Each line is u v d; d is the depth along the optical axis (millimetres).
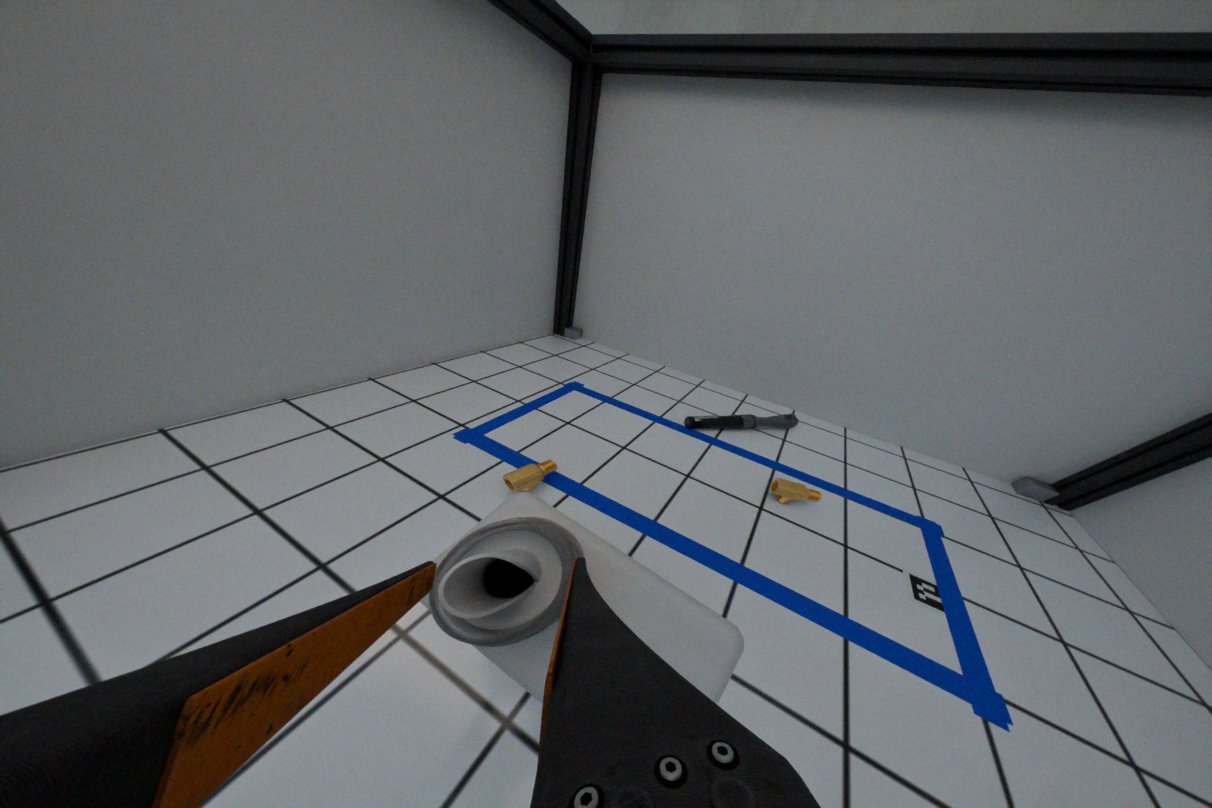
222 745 51
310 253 429
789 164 534
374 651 255
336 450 426
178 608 257
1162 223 404
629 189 669
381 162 435
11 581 254
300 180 385
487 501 397
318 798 192
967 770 253
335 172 405
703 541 400
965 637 349
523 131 562
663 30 611
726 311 719
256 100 331
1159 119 367
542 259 762
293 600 275
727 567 374
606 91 593
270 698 59
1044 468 607
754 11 546
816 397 734
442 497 391
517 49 487
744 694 272
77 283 308
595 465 487
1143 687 335
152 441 390
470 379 643
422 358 653
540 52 515
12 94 244
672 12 593
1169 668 358
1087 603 418
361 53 369
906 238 519
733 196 594
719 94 525
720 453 569
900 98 443
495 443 491
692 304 746
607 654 57
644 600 152
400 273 531
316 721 218
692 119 559
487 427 521
